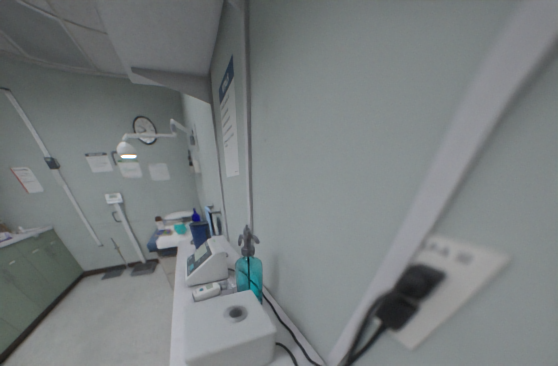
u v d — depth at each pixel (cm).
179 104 182.5
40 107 138.9
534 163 7.2
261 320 25.2
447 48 8.6
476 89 7.6
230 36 32.7
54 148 159.3
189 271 53.3
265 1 20.6
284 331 37.3
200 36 36.6
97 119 161.3
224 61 39.2
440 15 8.5
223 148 61.0
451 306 11.8
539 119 6.8
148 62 43.9
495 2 7.2
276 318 40.9
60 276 198.8
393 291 11.2
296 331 37.3
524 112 7.1
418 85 10.2
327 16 14.0
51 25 99.0
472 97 7.8
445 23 8.4
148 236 261.5
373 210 16.4
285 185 29.9
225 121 50.9
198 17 32.0
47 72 129.9
